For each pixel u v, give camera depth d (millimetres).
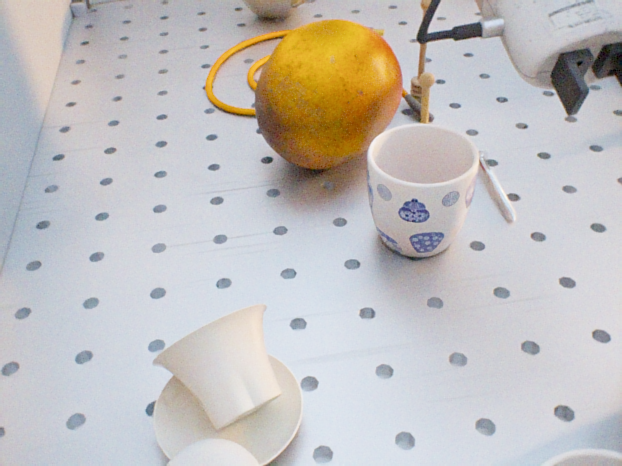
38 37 716
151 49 805
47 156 640
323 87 527
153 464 389
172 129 665
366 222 541
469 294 476
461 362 443
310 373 431
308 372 432
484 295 474
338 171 596
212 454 361
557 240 513
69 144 654
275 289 490
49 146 654
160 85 735
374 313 471
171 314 477
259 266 509
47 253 534
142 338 461
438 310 466
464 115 655
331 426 401
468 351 438
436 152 512
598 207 539
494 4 348
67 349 458
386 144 501
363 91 537
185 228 548
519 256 502
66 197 589
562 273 486
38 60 704
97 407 421
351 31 550
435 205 453
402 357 437
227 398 363
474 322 456
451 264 499
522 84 694
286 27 831
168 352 365
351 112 535
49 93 727
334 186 587
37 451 399
